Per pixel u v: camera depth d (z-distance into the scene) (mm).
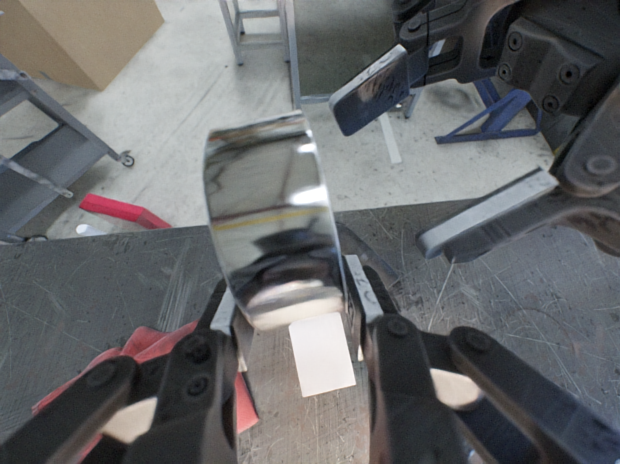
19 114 1578
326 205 62
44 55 1491
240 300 68
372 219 322
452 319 274
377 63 98
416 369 52
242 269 64
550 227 316
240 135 70
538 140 1469
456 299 282
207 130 1516
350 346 264
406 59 96
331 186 1352
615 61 63
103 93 1649
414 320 273
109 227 1263
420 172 1385
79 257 304
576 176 58
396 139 1479
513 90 1200
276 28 1921
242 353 73
